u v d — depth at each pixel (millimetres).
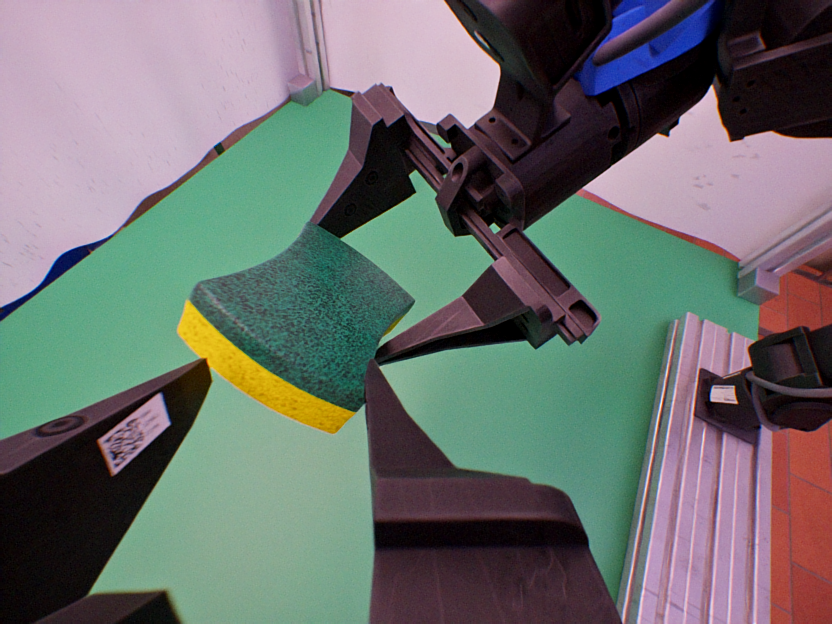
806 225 536
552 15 97
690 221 639
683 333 511
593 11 105
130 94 491
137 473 96
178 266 528
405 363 491
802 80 134
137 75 488
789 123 147
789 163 517
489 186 172
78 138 464
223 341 124
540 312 130
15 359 446
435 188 189
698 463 424
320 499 405
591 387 500
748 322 579
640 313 567
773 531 1166
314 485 411
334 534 391
